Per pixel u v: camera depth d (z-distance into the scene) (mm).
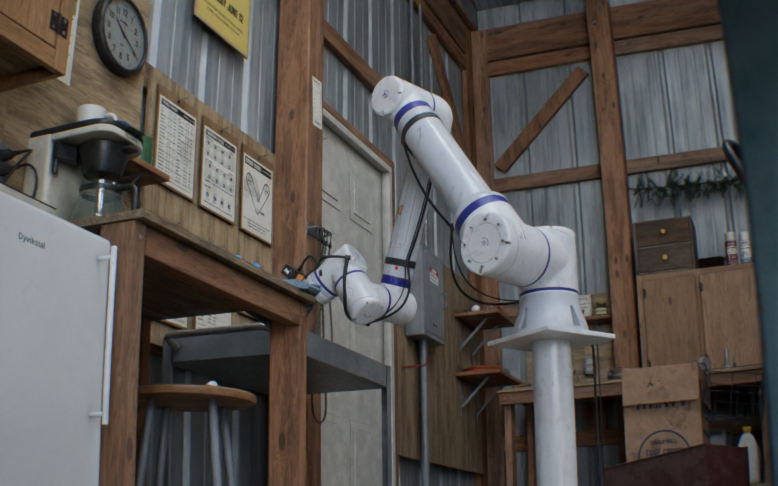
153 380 3126
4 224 1729
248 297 2438
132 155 2566
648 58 6438
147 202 3116
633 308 5879
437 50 6160
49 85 2731
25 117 2623
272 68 4155
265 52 4107
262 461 3693
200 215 3399
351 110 4881
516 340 2684
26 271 1770
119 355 1972
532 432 5948
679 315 5598
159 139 3199
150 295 2628
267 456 3727
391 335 4768
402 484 4911
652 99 6357
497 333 6296
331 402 4182
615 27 6539
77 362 1873
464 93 6661
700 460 3779
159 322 3100
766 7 525
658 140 6273
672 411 4652
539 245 2627
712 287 5568
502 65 6771
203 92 3622
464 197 2700
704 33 6297
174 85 3335
